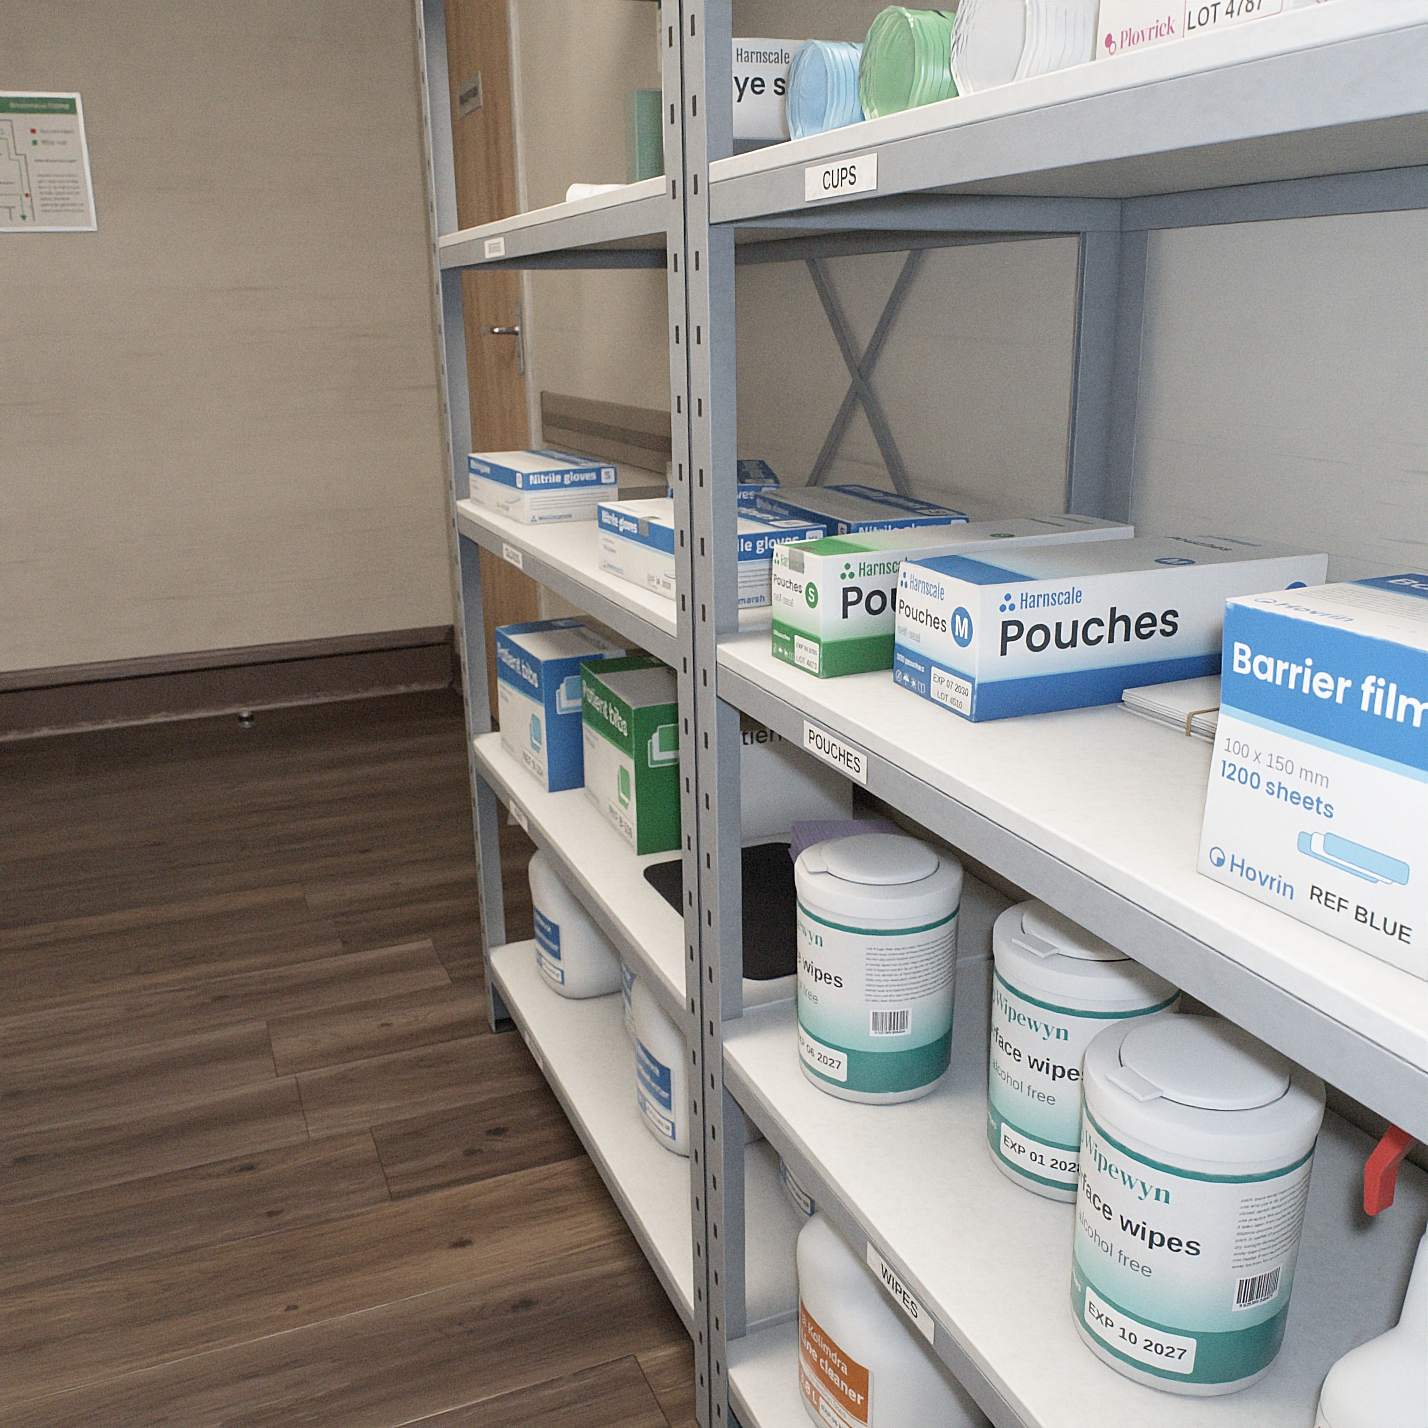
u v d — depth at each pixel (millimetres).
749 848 1505
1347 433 932
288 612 3764
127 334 3418
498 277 2994
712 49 926
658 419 2132
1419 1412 561
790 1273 1338
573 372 2565
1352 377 922
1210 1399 737
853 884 986
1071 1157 891
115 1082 1930
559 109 2440
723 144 947
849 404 1564
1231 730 564
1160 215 1044
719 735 1074
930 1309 831
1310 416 960
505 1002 1946
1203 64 493
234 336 3518
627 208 1068
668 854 1504
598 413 2407
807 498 1313
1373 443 913
